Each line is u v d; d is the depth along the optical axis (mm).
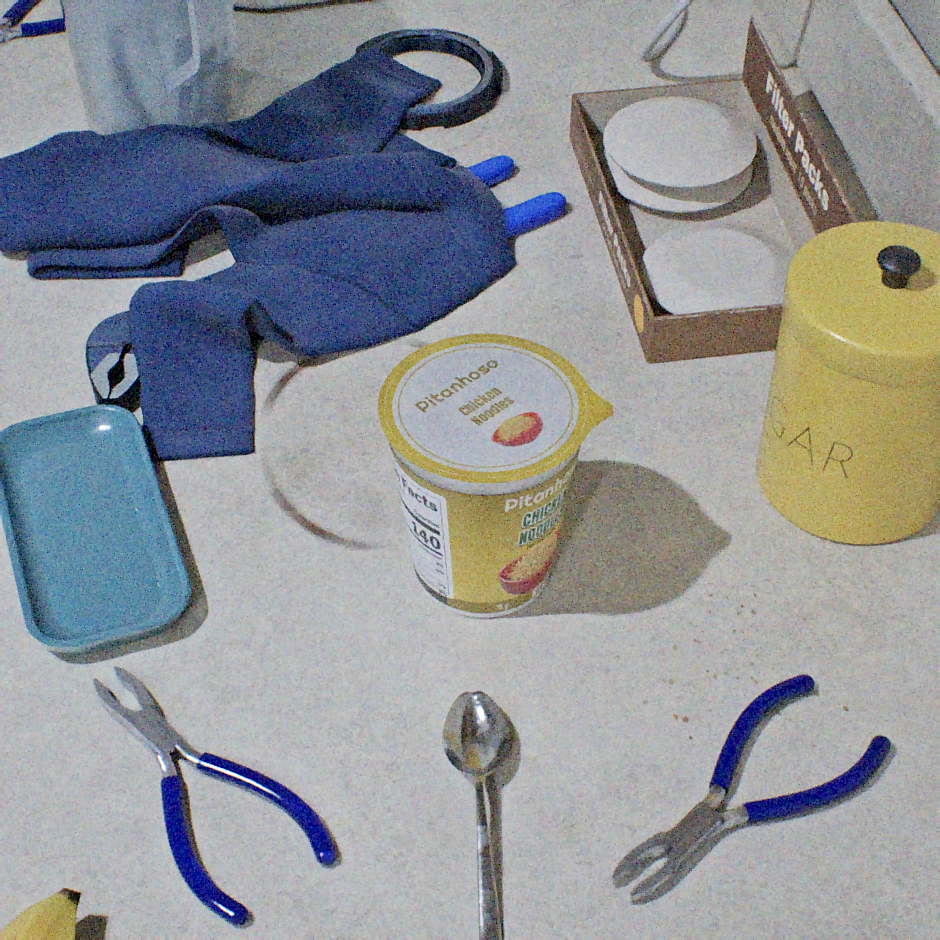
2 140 1080
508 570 792
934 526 863
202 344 934
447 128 1091
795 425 824
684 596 831
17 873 727
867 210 1036
